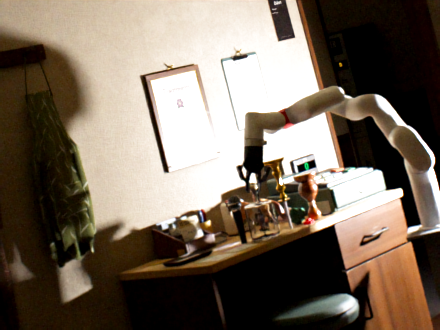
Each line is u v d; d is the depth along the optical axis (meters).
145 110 4.626
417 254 7.534
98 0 4.592
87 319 4.210
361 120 8.719
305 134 5.227
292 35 5.314
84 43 4.496
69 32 4.459
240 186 4.882
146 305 4.264
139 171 4.534
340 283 4.461
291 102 5.212
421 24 6.089
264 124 4.337
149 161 4.580
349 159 7.391
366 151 8.721
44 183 4.136
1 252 3.950
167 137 4.656
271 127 4.336
